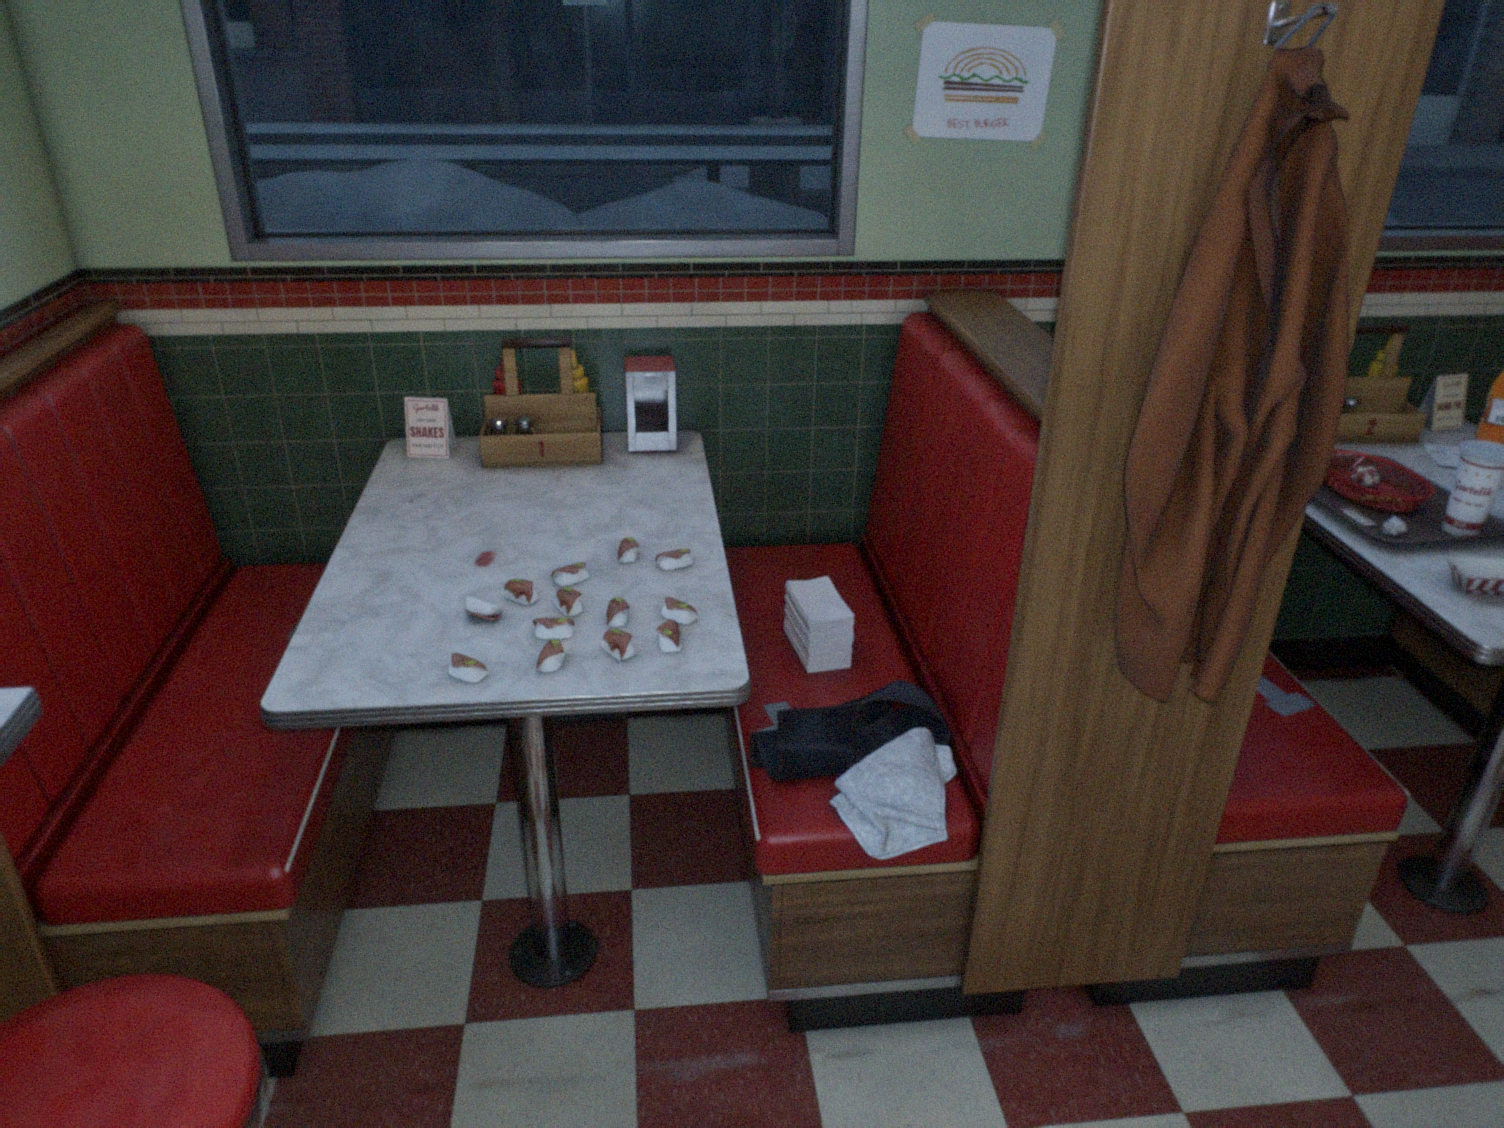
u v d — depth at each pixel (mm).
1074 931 1898
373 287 2316
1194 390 1274
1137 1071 1926
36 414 1844
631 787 2584
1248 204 1221
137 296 2270
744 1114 1841
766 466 2609
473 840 2416
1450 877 2293
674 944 2164
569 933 2113
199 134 2146
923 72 2244
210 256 2252
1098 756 1721
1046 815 1766
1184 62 1255
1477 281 2599
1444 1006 2061
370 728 2347
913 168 2332
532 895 2035
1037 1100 1873
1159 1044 1977
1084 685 1653
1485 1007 2061
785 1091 1880
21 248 2024
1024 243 2434
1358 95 1294
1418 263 2560
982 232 2412
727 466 2598
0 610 1680
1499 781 2172
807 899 1824
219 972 1750
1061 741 1698
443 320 2364
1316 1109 1866
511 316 2377
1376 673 3072
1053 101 2301
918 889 1842
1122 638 1519
